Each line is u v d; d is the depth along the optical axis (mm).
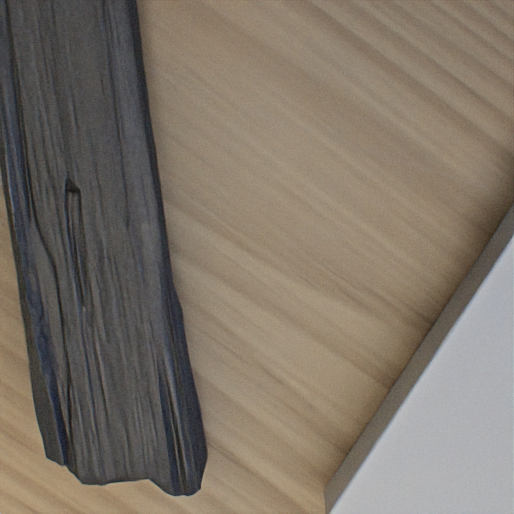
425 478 181
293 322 183
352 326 183
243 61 173
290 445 188
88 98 164
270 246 180
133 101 165
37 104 164
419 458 180
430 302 182
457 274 181
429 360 177
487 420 179
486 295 174
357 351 184
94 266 170
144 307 172
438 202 178
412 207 179
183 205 179
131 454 178
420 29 172
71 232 169
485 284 173
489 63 173
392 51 173
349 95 174
